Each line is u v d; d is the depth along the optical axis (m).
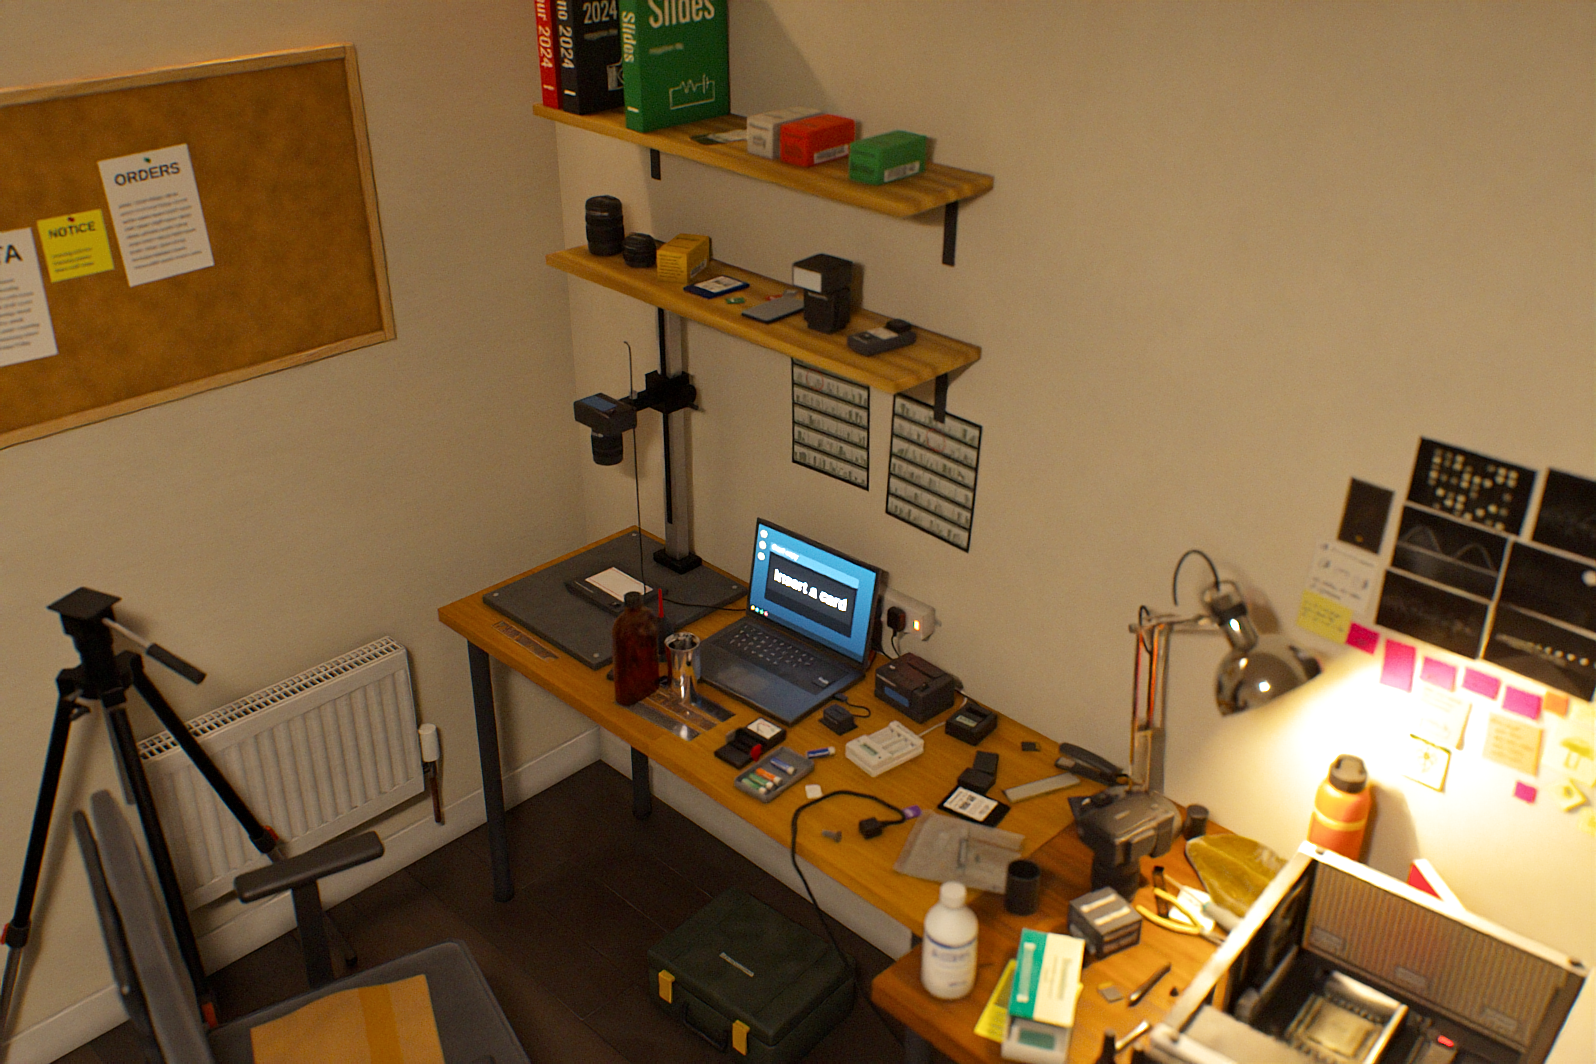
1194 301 2.167
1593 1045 1.784
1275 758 2.342
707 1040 2.968
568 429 3.376
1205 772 2.449
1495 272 1.864
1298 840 2.366
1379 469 2.057
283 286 2.752
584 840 3.538
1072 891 2.300
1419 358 1.966
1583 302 1.805
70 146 2.414
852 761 2.582
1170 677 2.432
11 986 2.680
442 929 3.282
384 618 3.187
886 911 2.293
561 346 3.281
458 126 2.919
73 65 2.392
